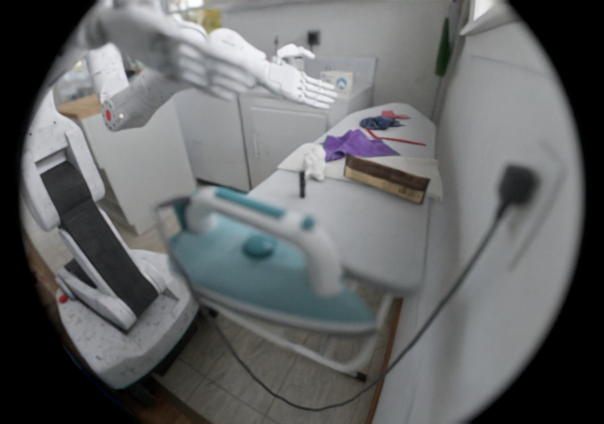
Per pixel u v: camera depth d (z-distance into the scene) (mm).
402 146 757
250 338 1115
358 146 705
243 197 277
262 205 266
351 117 1046
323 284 258
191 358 1024
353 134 722
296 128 1473
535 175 191
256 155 1673
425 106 1827
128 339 750
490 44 438
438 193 523
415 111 1145
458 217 510
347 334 282
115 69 574
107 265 688
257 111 1539
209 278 305
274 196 521
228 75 242
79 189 608
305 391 921
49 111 489
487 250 297
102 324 760
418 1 1499
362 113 1103
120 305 709
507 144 308
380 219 450
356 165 539
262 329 296
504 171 212
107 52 553
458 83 1029
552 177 171
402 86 1832
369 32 1742
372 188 544
